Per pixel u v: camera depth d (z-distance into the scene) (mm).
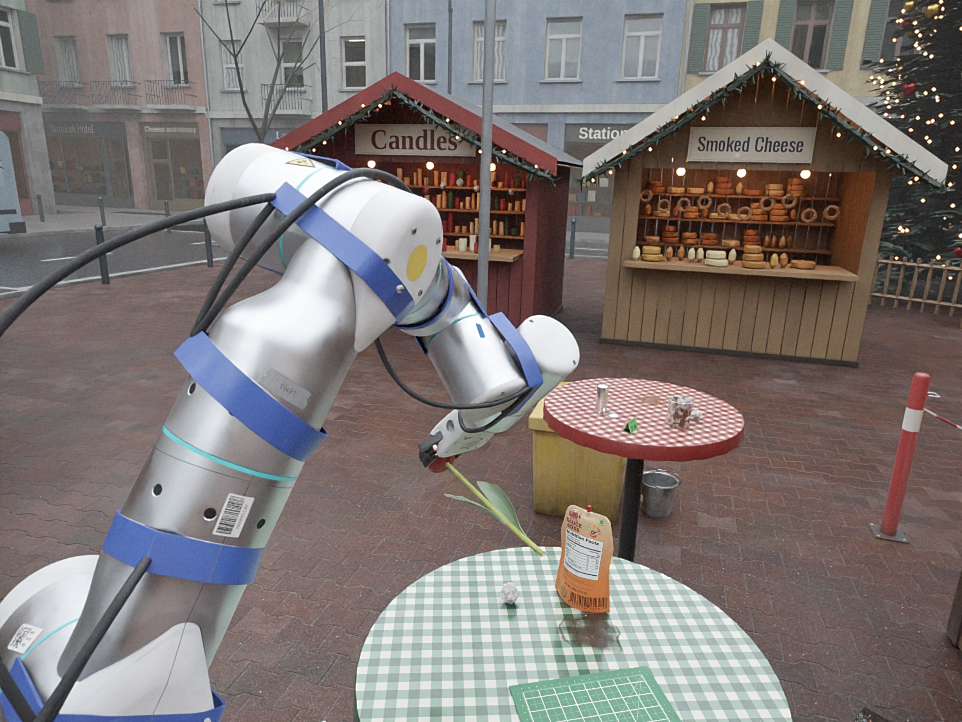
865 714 2320
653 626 1173
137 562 416
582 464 3459
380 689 1012
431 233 505
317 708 2271
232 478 436
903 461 3389
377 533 3384
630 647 1118
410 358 6658
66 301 8975
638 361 6797
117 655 418
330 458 4262
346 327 471
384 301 477
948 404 5716
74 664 367
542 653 1098
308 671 2436
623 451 2007
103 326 7624
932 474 4293
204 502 431
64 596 495
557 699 998
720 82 6068
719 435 2077
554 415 2211
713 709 993
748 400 5664
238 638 2598
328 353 462
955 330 8772
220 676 2402
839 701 2373
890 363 7009
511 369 839
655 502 3589
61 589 503
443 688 1017
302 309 456
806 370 6643
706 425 2160
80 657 370
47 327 7499
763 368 6675
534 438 3507
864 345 7782
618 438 2028
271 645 2565
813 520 3651
